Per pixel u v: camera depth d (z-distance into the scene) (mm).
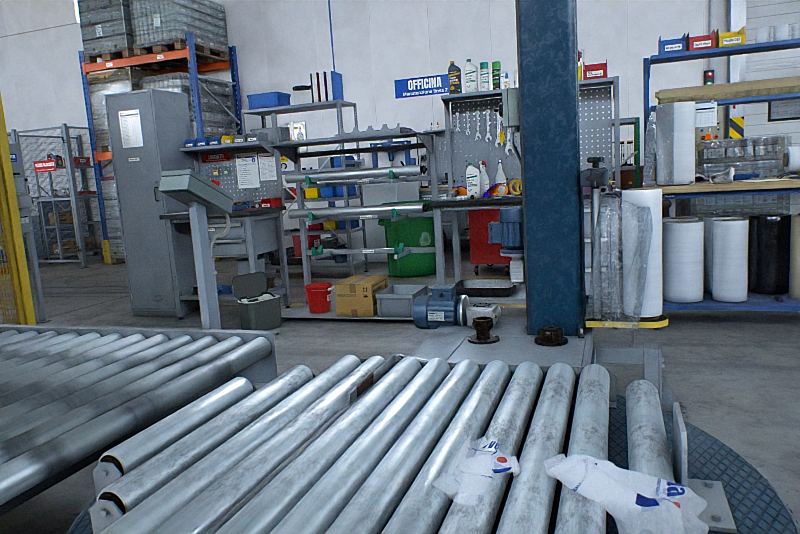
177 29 8557
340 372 1866
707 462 1394
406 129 4664
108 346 2336
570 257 2466
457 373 1749
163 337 2442
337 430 1410
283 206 5240
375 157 8923
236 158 5340
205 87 8894
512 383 1652
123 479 1235
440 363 1865
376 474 1189
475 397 1554
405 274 6568
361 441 1340
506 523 1003
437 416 1472
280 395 1741
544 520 1035
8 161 3319
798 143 7349
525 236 2515
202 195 2344
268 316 4589
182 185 2274
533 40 2383
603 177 2385
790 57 7290
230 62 9566
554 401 1496
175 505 1158
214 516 1116
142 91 5052
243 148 5305
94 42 9027
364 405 1556
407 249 4917
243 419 1571
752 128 7480
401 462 1241
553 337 2380
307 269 5248
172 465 1323
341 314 4704
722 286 3859
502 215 2580
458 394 1634
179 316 5184
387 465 1220
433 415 1467
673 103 3800
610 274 3976
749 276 4092
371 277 4878
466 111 4631
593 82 4093
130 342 2423
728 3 7407
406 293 4920
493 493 1119
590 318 2566
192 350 2244
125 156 5210
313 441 1424
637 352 2593
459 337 2602
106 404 1720
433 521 1061
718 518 1150
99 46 9009
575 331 2507
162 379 1928
